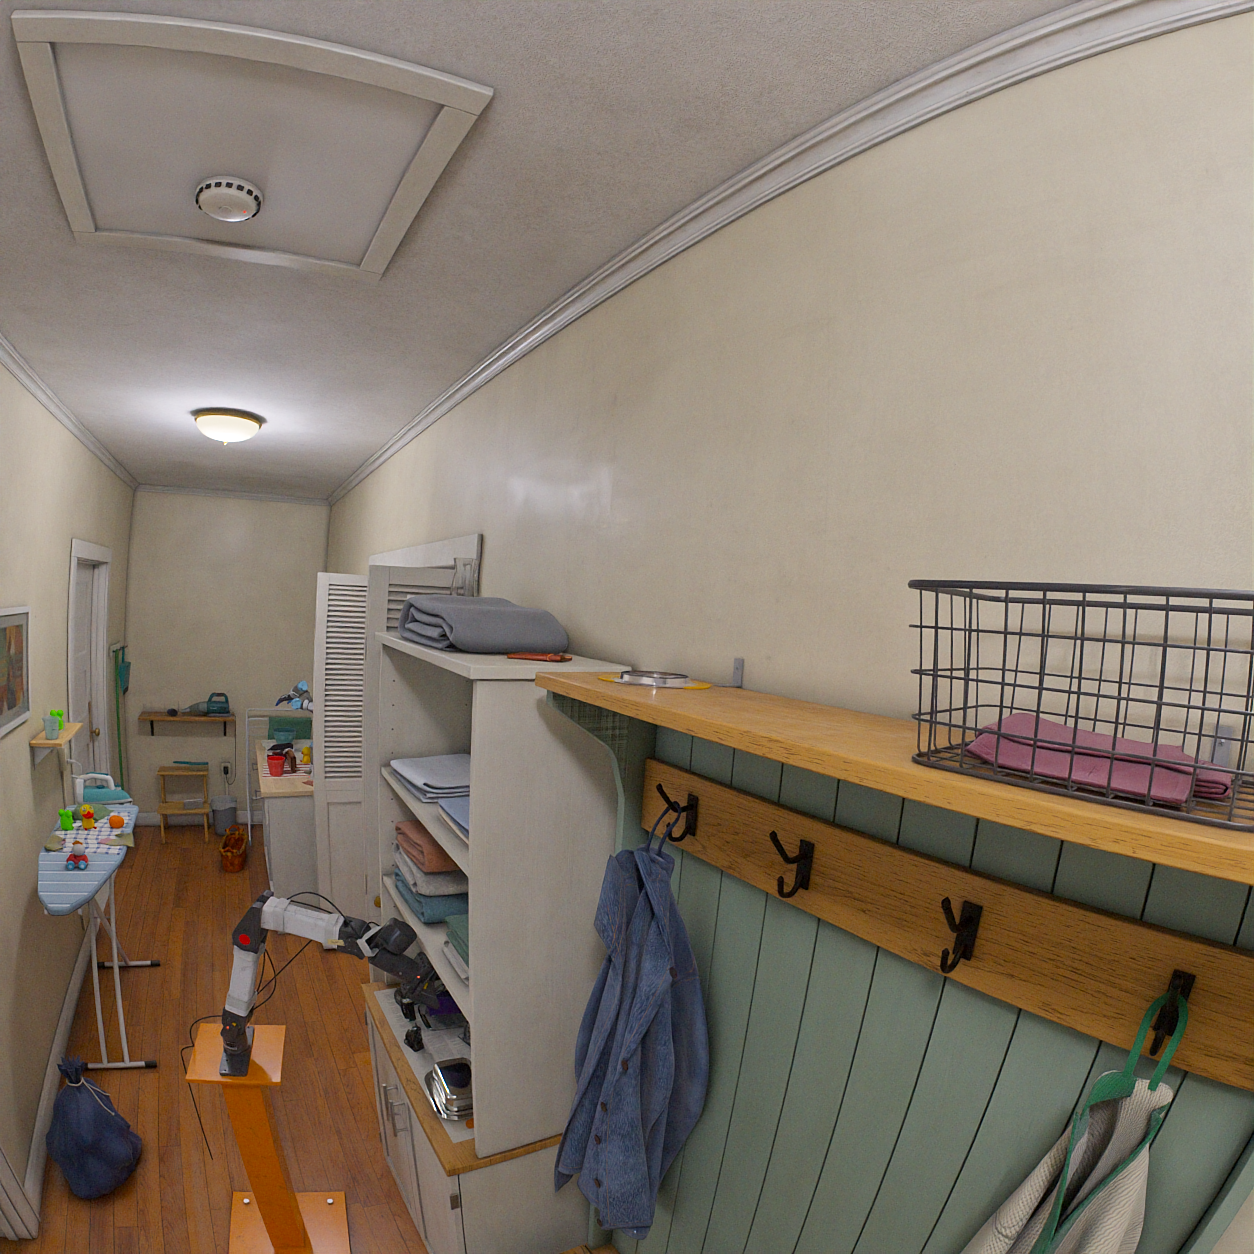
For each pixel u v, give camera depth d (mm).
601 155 870
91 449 2674
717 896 911
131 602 4083
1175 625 455
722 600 984
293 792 3144
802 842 758
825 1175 675
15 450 1647
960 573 652
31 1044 1407
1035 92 508
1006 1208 382
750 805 842
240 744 4601
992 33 491
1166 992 381
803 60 618
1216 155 355
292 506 4729
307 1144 1682
